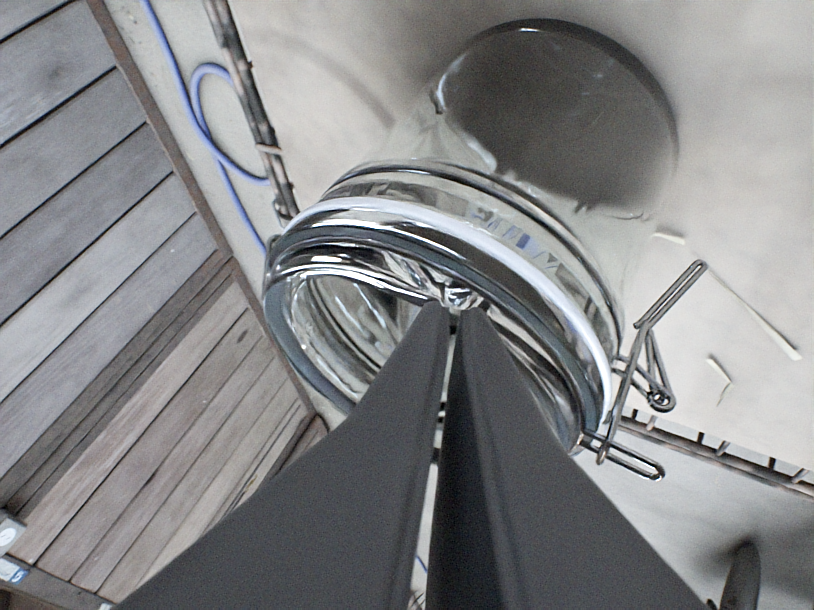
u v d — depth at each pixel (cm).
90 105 151.4
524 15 16.9
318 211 12.5
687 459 174.5
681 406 27.0
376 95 21.9
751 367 23.0
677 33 15.3
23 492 165.3
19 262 146.1
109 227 168.0
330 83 22.6
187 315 203.8
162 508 220.9
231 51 26.2
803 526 171.4
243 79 26.8
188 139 174.9
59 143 147.0
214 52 141.3
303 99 23.9
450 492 5.4
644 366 26.2
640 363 26.2
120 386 186.2
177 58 149.5
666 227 20.0
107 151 160.7
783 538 181.7
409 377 5.0
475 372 5.4
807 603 206.5
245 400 249.3
